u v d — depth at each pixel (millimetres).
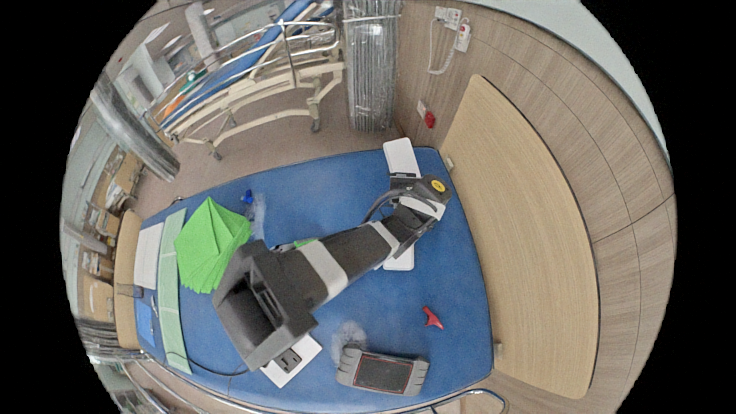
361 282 473
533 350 272
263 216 543
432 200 272
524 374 273
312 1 439
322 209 546
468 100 447
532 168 293
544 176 262
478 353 385
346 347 380
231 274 118
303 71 977
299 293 125
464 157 577
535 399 233
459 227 524
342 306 449
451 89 657
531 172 299
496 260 484
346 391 358
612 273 116
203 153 1714
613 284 107
